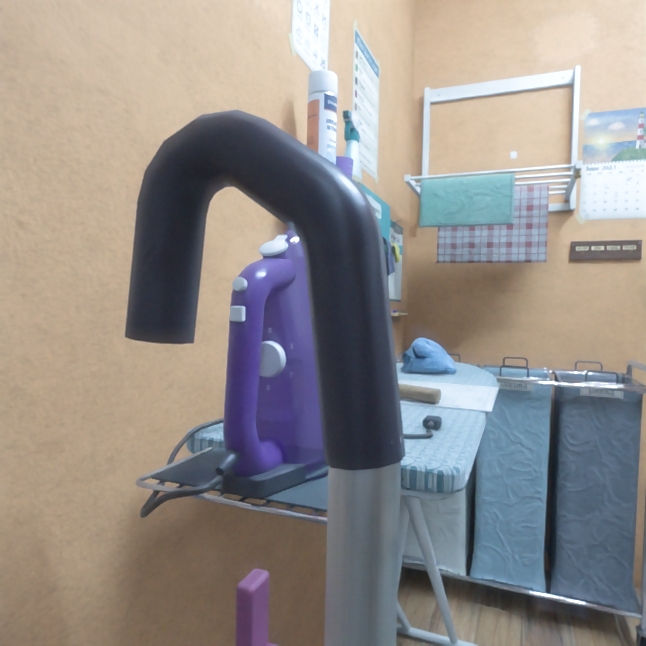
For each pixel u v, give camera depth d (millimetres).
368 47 1595
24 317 522
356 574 169
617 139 1939
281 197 178
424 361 1329
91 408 607
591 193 1975
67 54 560
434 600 1819
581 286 1994
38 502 544
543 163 2041
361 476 168
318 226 171
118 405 648
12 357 511
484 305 2136
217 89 832
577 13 1987
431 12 2205
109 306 629
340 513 172
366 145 1608
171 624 764
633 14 1915
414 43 2233
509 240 1897
